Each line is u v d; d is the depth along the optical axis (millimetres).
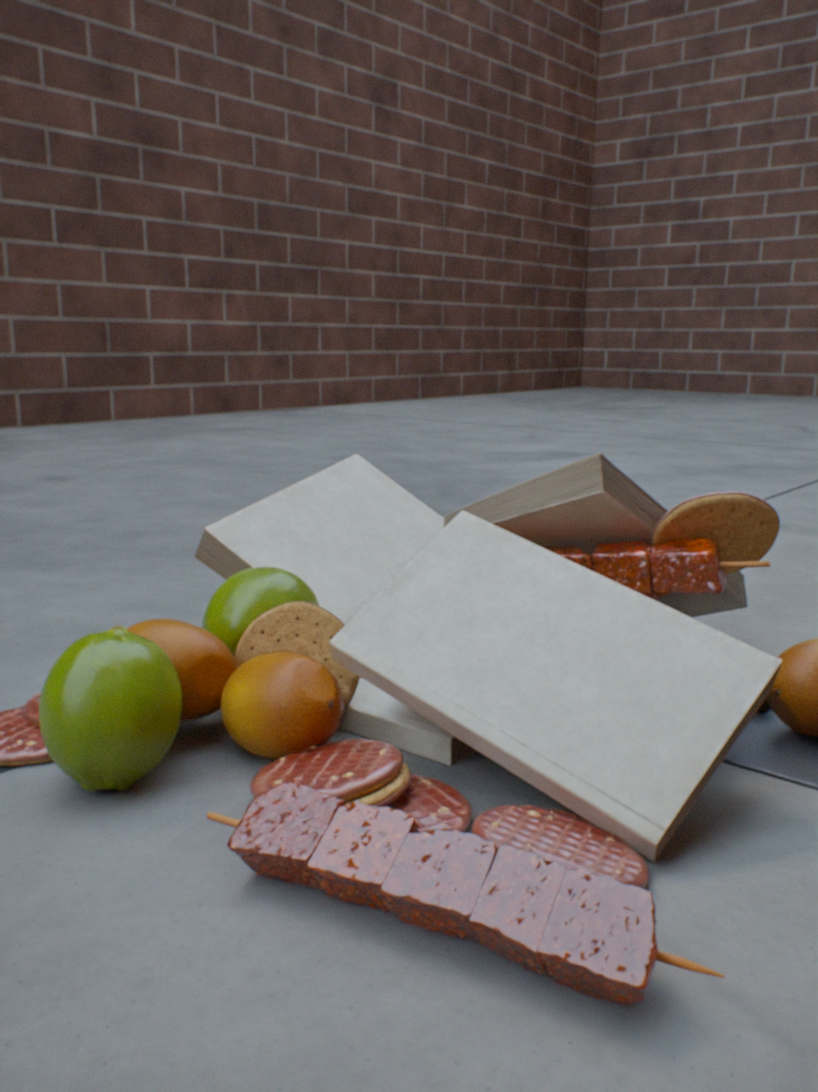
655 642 437
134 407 2244
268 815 366
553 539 549
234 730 463
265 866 362
